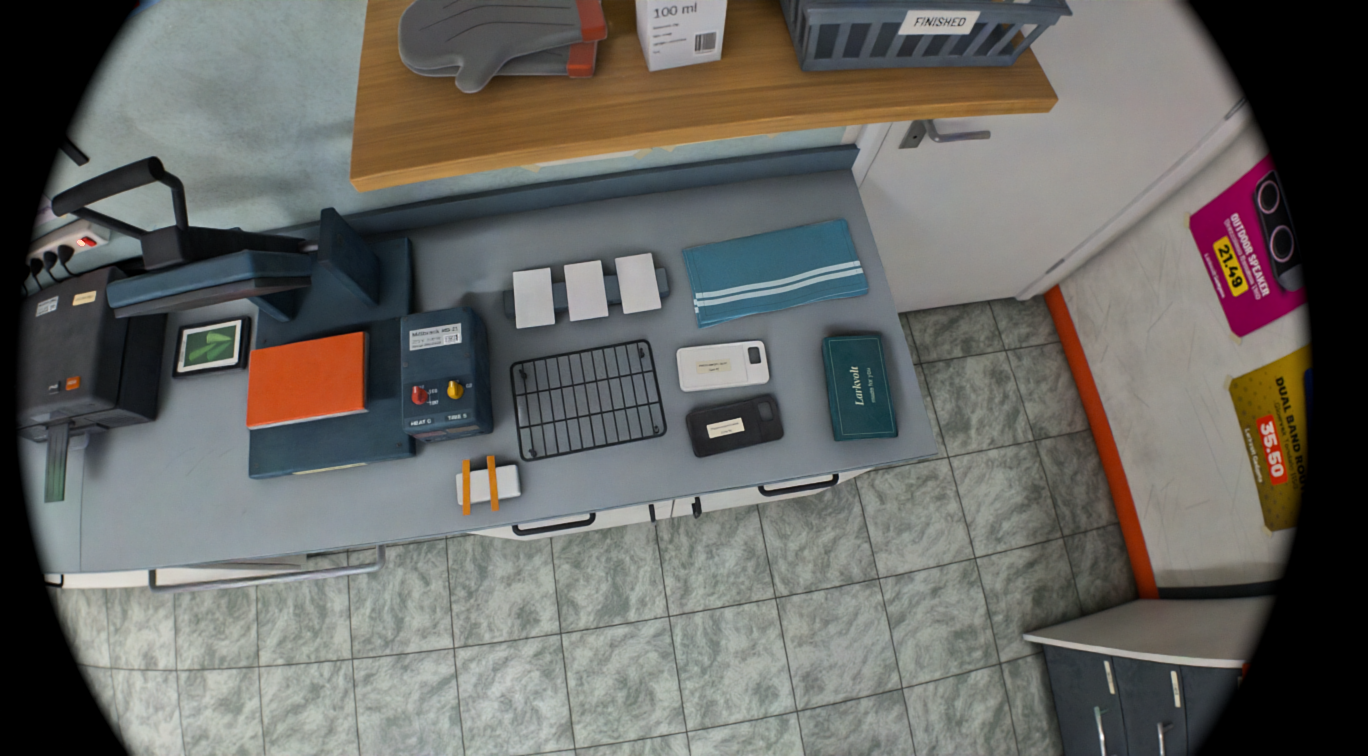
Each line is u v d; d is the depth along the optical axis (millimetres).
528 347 999
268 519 907
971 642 1670
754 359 992
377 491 923
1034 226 1496
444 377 877
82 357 825
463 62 519
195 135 759
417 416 858
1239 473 1292
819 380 980
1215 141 1131
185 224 591
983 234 1504
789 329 1009
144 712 1572
